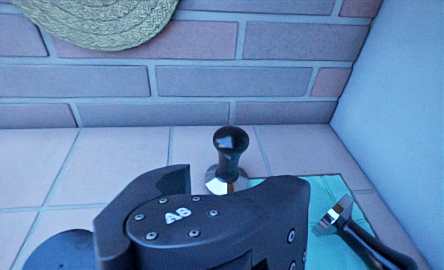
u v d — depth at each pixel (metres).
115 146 0.380
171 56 0.350
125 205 0.121
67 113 0.394
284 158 0.382
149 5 0.293
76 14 0.292
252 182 0.341
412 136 0.294
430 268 0.270
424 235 0.281
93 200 0.307
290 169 0.365
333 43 0.363
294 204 0.126
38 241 0.265
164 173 0.164
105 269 0.086
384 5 0.332
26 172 0.333
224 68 0.371
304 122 0.457
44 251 0.150
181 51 0.347
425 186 0.279
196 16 0.323
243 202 0.121
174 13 0.318
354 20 0.346
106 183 0.327
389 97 0.327
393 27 0.318
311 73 0.391
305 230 0.152
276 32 0.344
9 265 0.246
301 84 0.402
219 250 0.096
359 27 0.351
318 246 0.278
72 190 0.316
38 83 0.357
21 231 0.272
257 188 0.137
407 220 0.303
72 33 0.305
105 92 0.376
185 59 0.359
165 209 0.116
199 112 0.419
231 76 0.380
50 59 0.340
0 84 0.352
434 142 0.267
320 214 0.309
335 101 0.436
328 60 0.380
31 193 0.309
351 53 0.376
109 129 0.409
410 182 0.298
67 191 0.314
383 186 0.340
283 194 0.131
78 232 0.160
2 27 0.305
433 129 0.268
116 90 0.376
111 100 0.391
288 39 0.352
